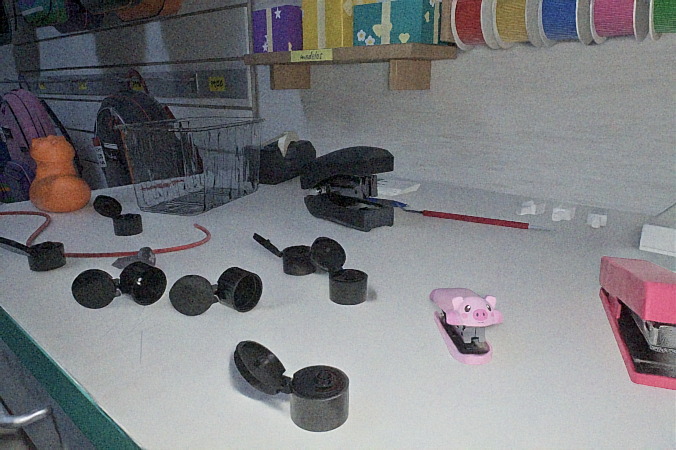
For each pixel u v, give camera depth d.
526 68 0.650
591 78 0.601
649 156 0.576
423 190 0.715
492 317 0.270
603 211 0.594
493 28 0.564
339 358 0.282
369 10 0.678
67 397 0.273
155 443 0.216
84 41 1.498
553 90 0.633
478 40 0.600
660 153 0.568
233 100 1.057
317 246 0.378
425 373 0.267
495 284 0.383
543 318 0.328
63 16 1.153
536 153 0.665
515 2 0.543
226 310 0.342
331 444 0.215
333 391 0.222
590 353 0.285
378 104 0.826
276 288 0.378
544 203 0.586
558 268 0.415
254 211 0.605
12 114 1.451
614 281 0.314
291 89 0.960
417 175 0.802
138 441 0.218
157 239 0.499
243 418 0.232
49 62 1.726
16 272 0.414
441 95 0.743
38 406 0.395
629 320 0.308
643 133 0.576
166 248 0.459
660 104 0.559
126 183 1.042
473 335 0.276
